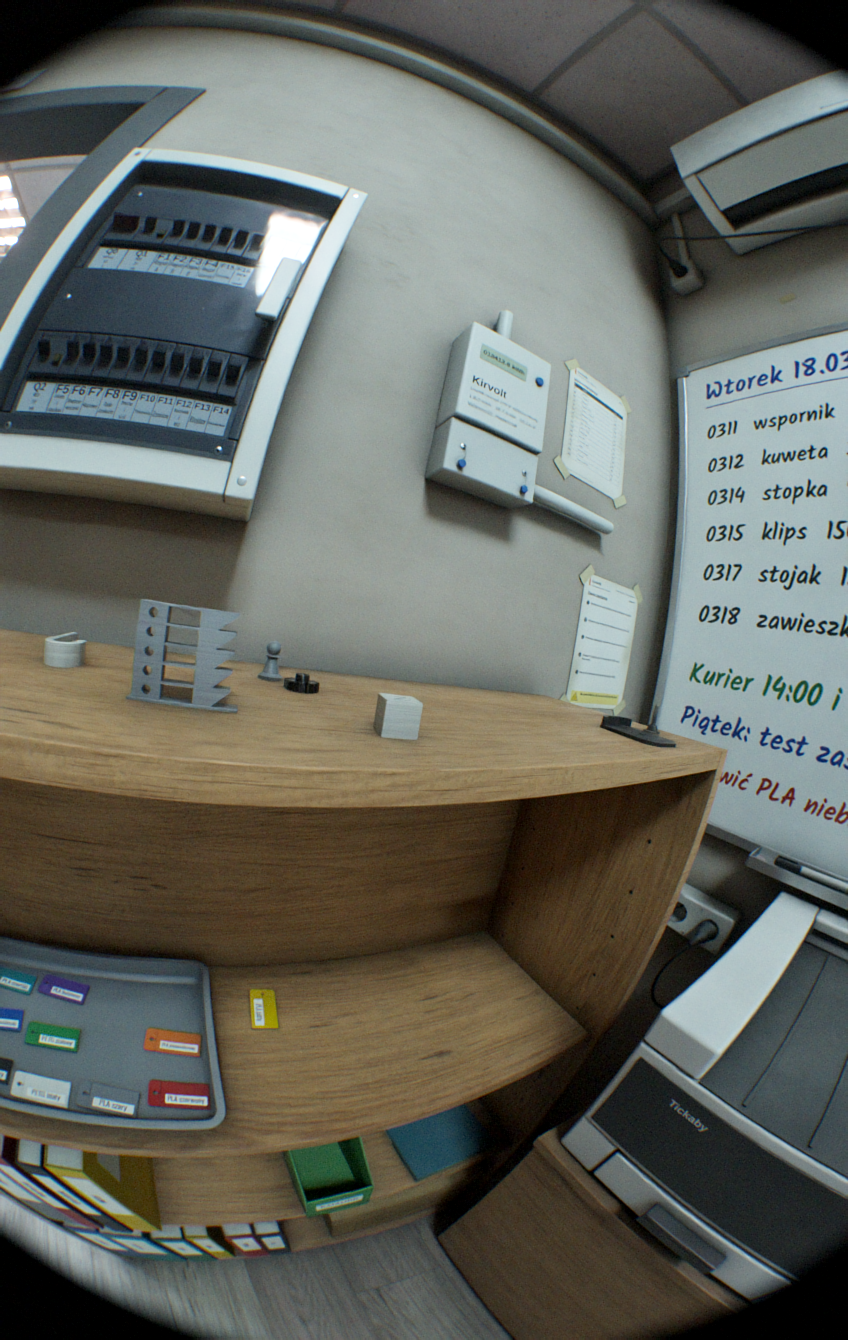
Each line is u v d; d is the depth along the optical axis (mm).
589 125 452
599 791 442
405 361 429
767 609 510
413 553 473
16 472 205
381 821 462
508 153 424
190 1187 187
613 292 582
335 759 164
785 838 430
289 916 421
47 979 234
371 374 414
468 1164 333
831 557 413
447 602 502
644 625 694
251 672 333
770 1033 188
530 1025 373
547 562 567
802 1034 172
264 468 381
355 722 234
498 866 561
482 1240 211
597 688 649
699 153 293
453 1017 382
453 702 372
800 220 279
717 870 524
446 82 305
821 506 421
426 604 489
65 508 289
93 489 269
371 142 319
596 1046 348
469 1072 298
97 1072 168
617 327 593
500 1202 233
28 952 242
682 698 638
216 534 370
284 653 421
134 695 177
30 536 274
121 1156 144
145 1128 132
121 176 144
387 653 475
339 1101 241
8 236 500
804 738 436
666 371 674
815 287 338
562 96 370
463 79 295
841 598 400
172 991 311
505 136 411
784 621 483
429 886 508
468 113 363
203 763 131
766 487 506
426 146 357
